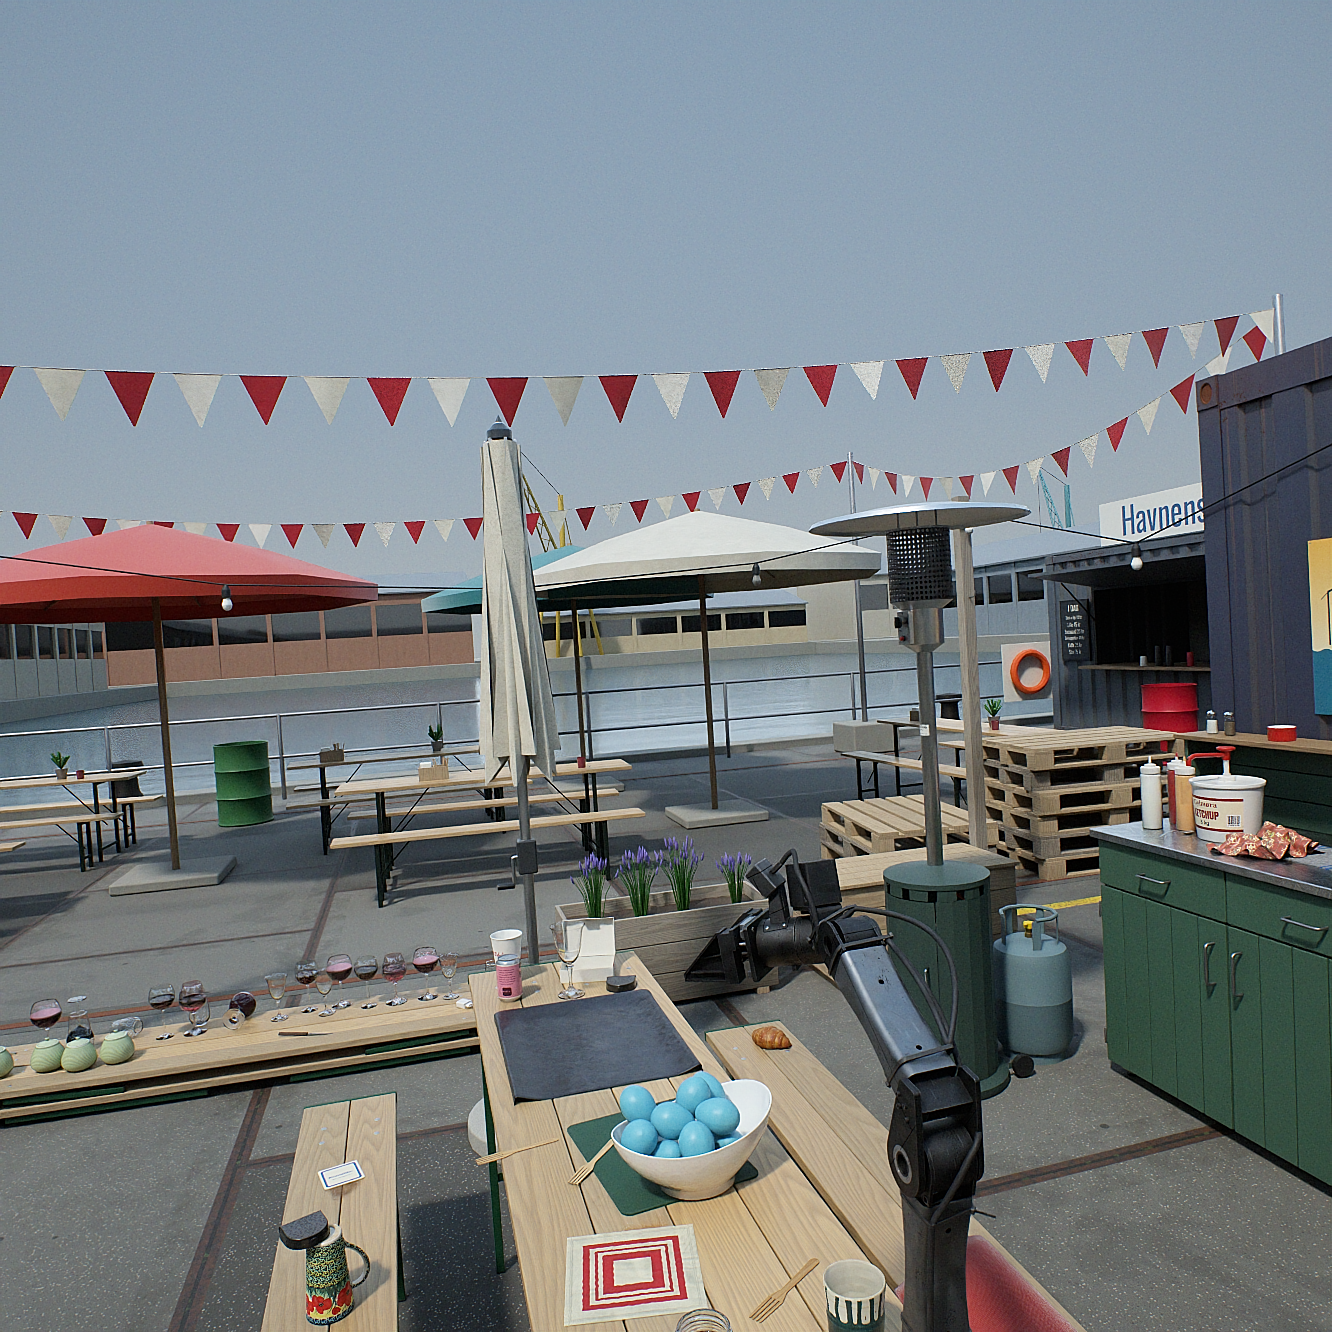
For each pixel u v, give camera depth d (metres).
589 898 4.534
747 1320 1.296
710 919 4.496
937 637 3.503
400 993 4.423
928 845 3.575
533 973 2.768
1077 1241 2.582
